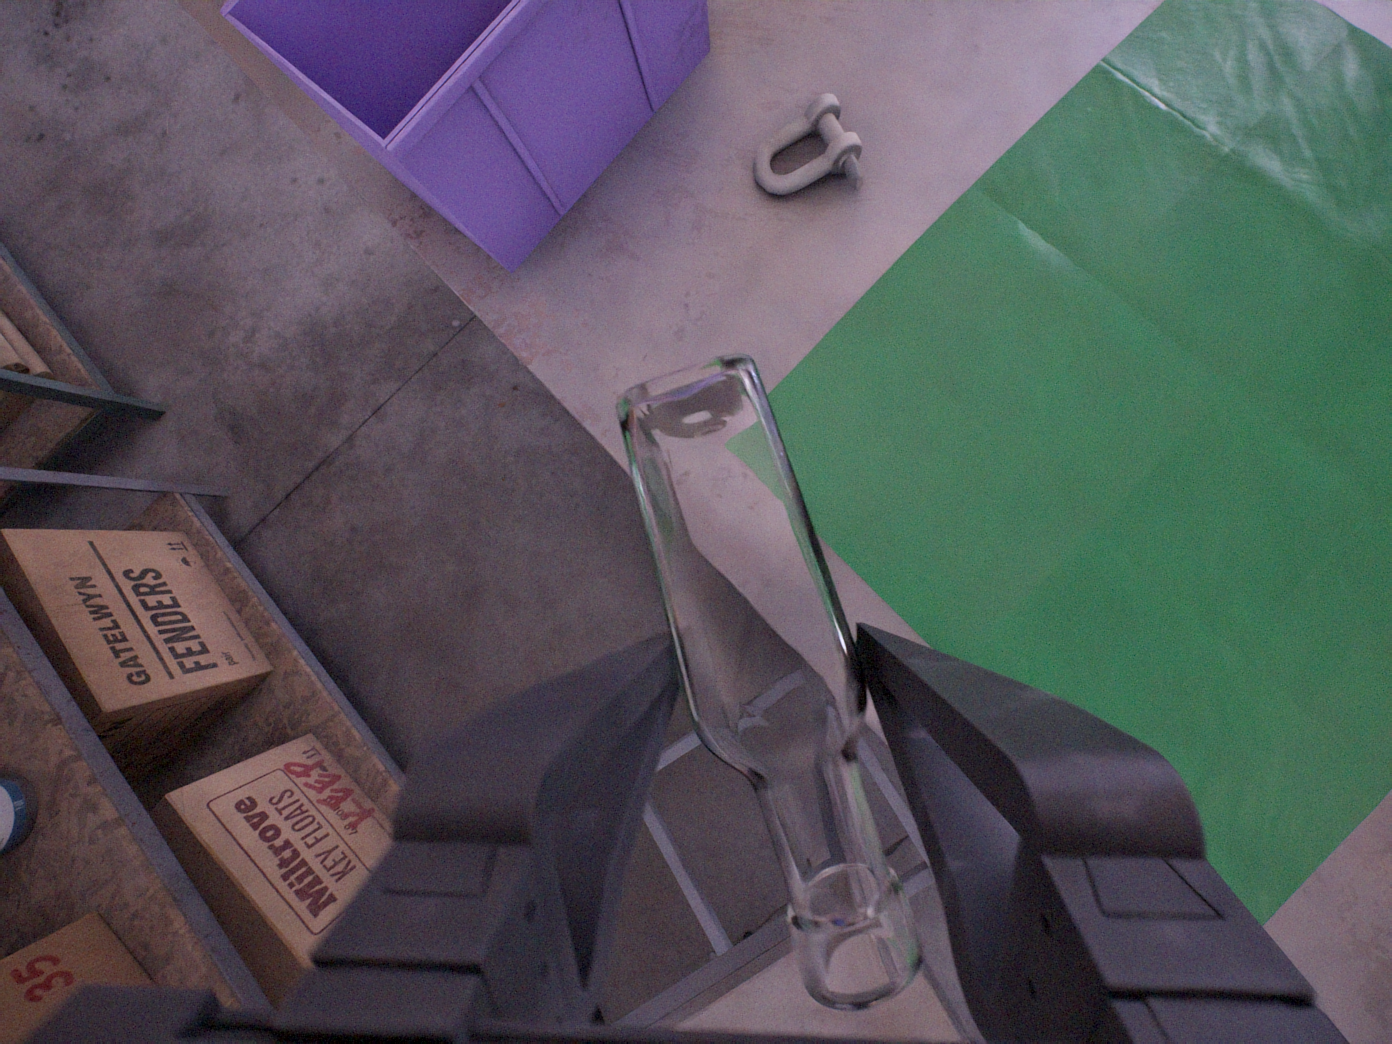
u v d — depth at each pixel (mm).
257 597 1138
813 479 328
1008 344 328
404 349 1306
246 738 1086
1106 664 298
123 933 673
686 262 357
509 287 367
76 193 1467
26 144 1508
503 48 259
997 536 313
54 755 715
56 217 1462
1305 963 272
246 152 1431
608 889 86
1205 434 308
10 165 1503
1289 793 282
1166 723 291
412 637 1205
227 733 1091
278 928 779
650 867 1091
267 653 1106
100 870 687
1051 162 341
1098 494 310
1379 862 274
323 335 1333
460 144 278
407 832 63
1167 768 61
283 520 1274
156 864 695
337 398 1305
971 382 326
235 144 1438
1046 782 60
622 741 108
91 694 830
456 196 296
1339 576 293
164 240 1418
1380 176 320
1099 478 312
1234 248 323
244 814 866
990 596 309
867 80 362
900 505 321
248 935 777
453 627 1199
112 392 1261
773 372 341
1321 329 311
